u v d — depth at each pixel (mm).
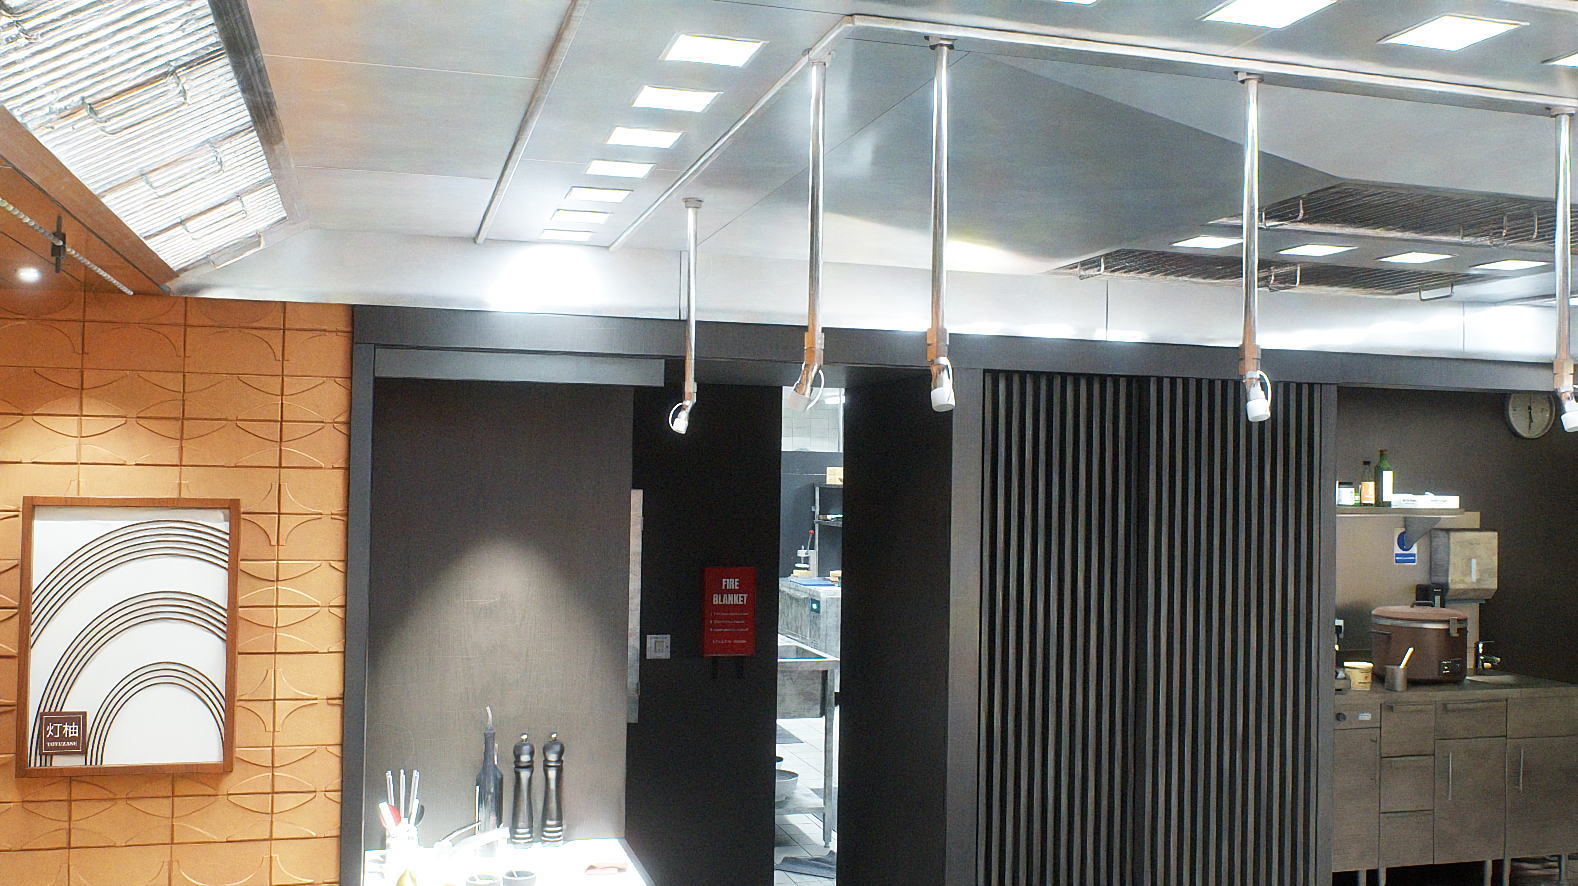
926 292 3428
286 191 2562
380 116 2066
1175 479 3623
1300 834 3703
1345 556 6646
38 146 1675
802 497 12286
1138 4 1523
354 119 2086
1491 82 1784
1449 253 2795
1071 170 2230
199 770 2929
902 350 3410
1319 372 3731
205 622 2956
